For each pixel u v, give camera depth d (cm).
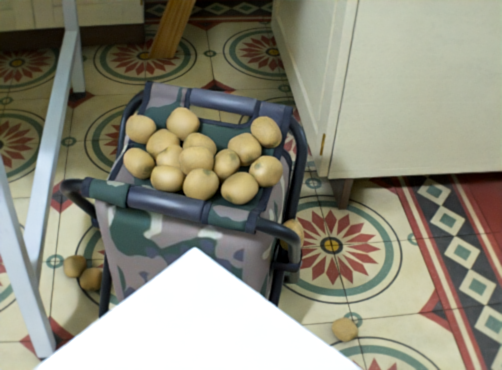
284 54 168.2
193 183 86.9
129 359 19.3
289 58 162.0
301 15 146.8
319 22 130.7
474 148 138.1
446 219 145.9
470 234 142.8
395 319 124.6
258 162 90.1
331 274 132.4
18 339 116.2
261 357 19.6
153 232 92.8
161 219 91.8
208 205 83.6
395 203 149.0
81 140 160.1
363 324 123.4
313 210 146.0
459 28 115.5
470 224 145.1
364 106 126.2
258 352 19.8
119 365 19.1
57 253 132.5
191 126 97.1
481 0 111.6
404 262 135.7
